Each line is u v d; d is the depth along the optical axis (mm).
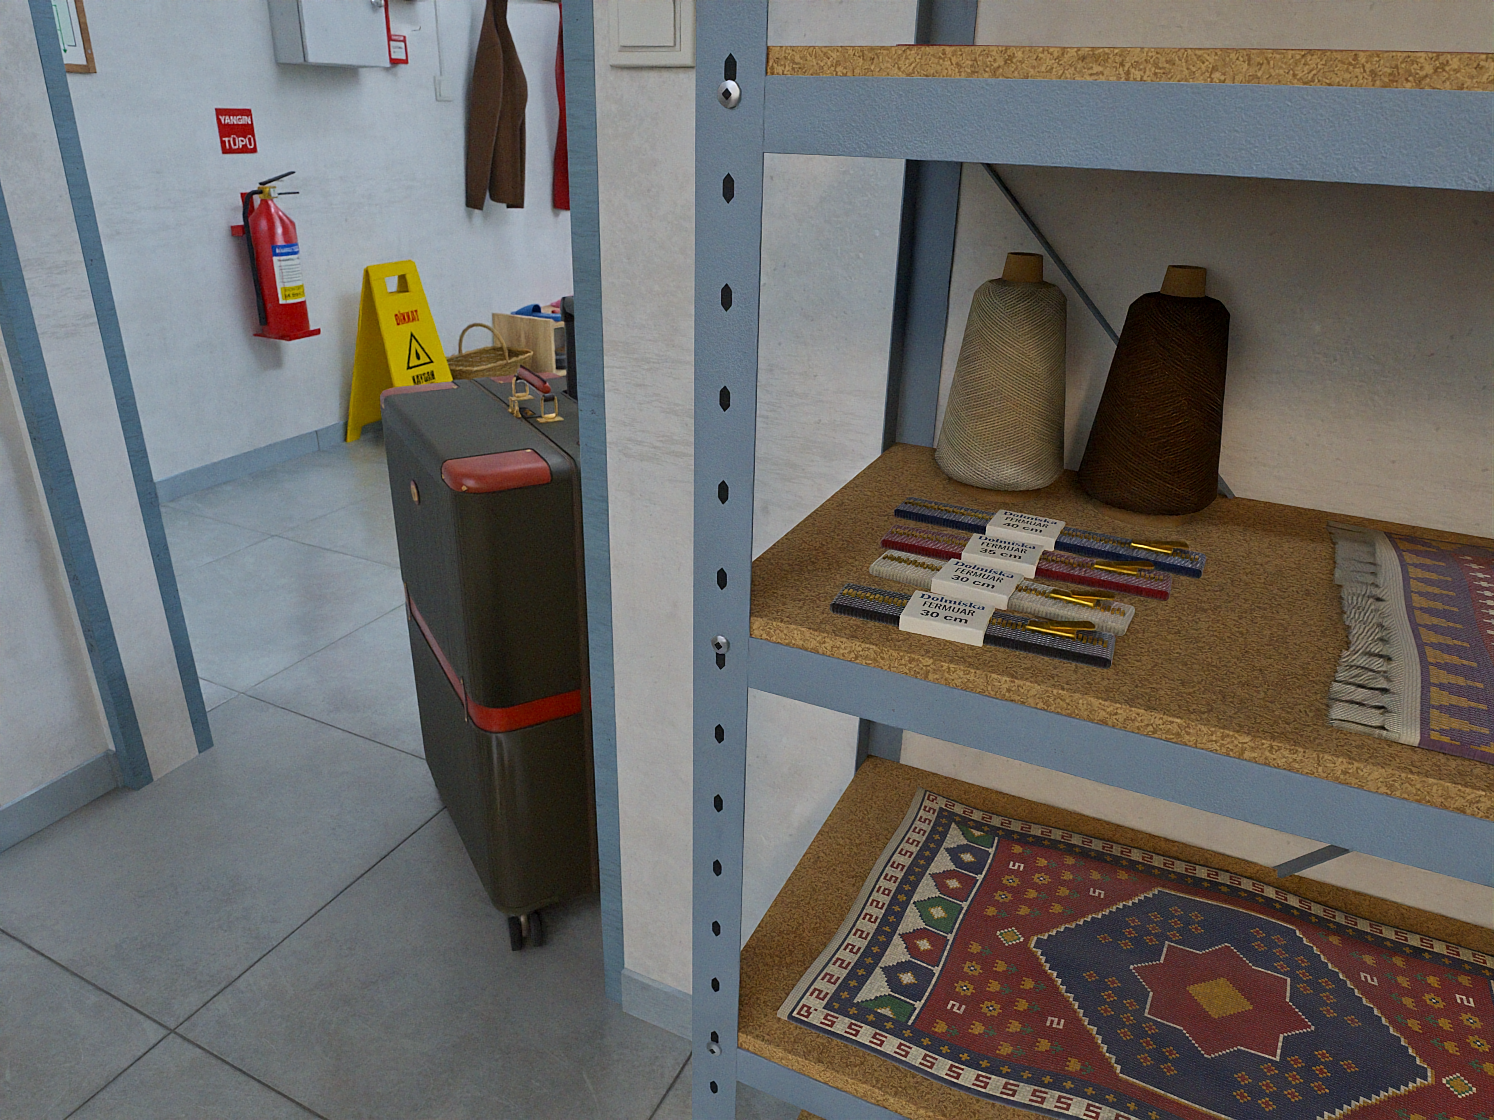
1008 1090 632
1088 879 814
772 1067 669
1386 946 751
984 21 711
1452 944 755
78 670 1593
